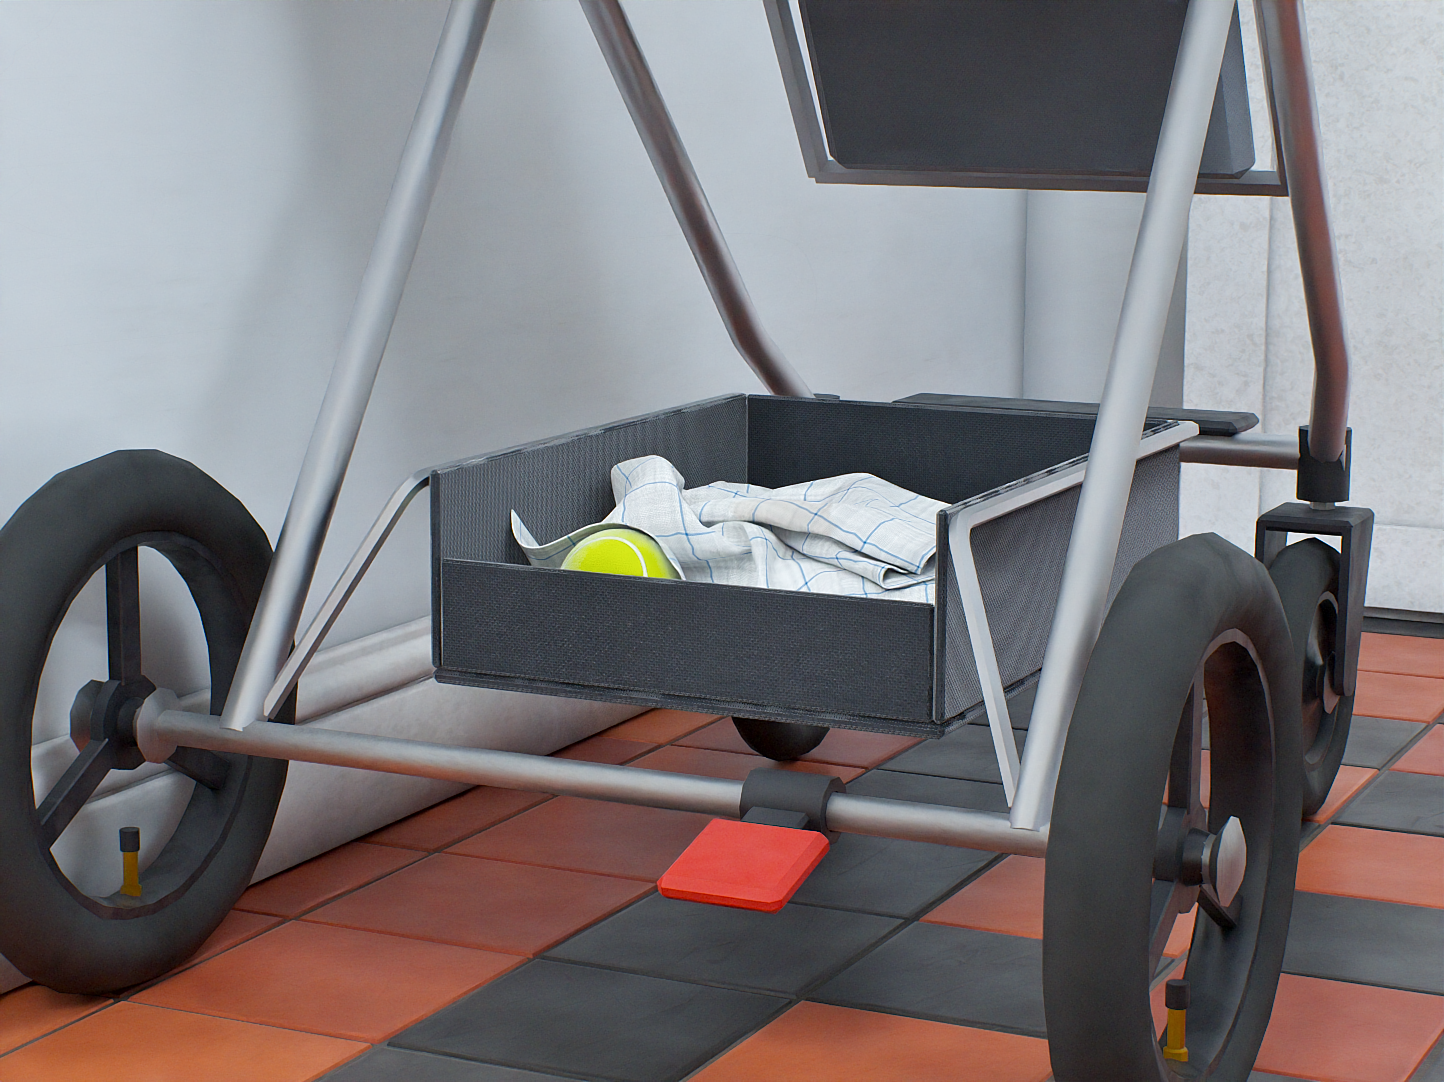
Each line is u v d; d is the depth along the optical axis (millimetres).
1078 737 1170
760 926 1644
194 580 1563
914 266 2592
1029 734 1318
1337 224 2483
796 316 2373
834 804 1338
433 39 1843
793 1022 1482
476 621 1497
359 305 1561
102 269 1562
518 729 1977
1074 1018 1162
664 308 2160
